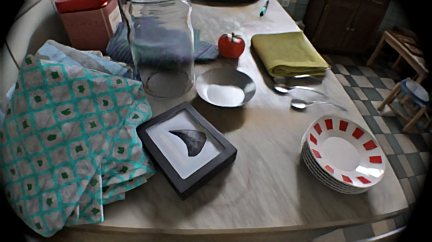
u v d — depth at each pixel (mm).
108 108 221
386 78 1975
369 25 1862
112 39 371
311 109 315
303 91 345
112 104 223
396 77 2014
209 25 512
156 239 300
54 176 182
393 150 1327
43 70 178
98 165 200
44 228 164
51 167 183
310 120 299
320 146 237
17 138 174
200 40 438
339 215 204
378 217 203
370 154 226
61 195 177
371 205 211
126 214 198
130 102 234
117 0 415
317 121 251
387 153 1305
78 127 197
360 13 1767
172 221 197
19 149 175
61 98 192
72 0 304
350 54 2210
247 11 599
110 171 208
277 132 280
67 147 190
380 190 223
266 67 366
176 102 313
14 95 171
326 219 201
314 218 202
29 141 174
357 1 1678
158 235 202
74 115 198
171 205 207
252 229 196
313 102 311
